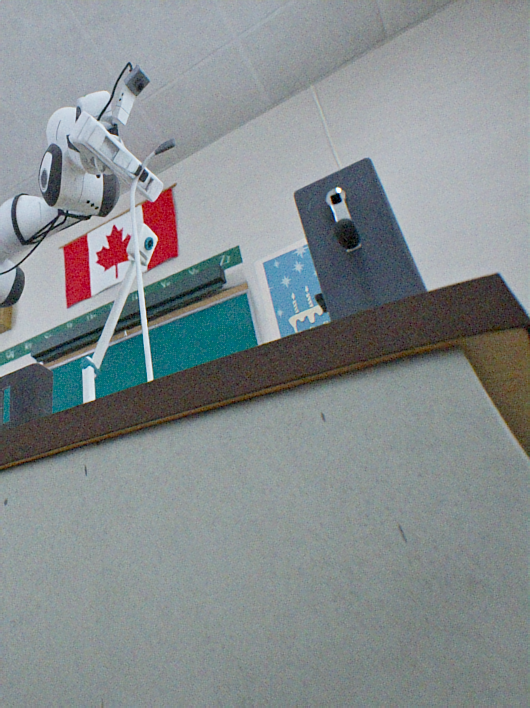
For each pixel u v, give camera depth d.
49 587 0.442
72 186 1.064
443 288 0.335
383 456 0.329
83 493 0.455
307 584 0.329
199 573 0.370
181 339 2.913
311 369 0.364
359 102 2.792
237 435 0.389
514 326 0.311
